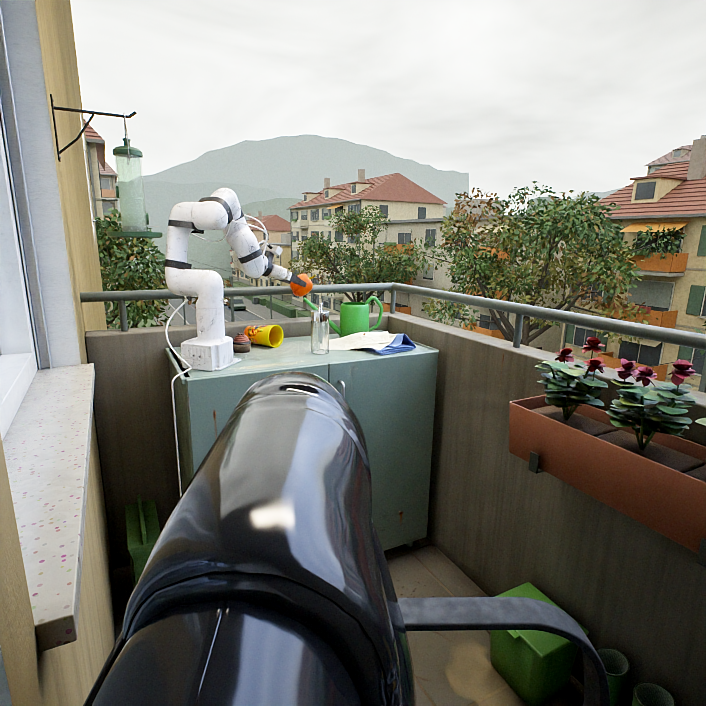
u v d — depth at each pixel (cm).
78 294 145.5
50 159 113.2
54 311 120.6
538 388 134.5
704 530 82.4
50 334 121.3
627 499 94.8
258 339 165.2
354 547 21.7
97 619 97.0
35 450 75.5
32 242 113.4
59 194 115.8
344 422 33.5
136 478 169.2
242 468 23.4
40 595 45.3
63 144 151.0
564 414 115.3
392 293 207.0
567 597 132.4
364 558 22.0
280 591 17.5
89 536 98.9
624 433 107.3
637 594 113.6
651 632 111.4
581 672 130.6
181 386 138.3
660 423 93.1
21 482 65.7
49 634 42.5
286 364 144.7
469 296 162.6
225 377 132.6
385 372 157.7
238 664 15.1
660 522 89.4
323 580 18.1
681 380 93.5
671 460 94.3
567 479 107.5
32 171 112.1
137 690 14.4
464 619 65.7
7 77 106.3
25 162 111.2
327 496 23.2
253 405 32.8
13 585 36.3
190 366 134.0
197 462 134.3
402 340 171.7
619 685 111.1
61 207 117.5
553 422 108.6
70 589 46.1
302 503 21.2
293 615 17.8
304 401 33.2
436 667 135.2
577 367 112.2
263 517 19.6
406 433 167.9
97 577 107.0
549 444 110.7
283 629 17.1
